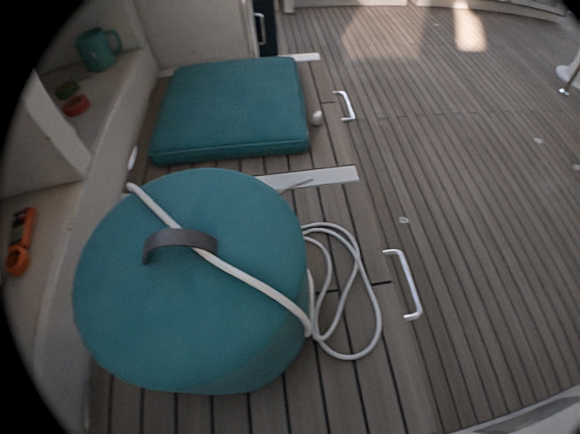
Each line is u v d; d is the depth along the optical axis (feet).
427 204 3.691
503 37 6.644
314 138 2.159
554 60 6.214
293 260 0.863
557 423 1.337
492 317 2.919
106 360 0.700
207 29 2.487
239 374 0.786
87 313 0.747
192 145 1.916
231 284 0.809
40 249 1.254
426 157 4.147
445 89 5.124
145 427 1.156
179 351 0.708
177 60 2.671
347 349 1.375
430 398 2.513
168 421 1.178
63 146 1.312
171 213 0.934
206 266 0.837
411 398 1.260
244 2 2.391
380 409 1.236
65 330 1.179
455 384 2.575
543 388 2.523
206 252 0.838
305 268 0.888
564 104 5.139
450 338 2.806
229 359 0.719
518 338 2.797
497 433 1.609
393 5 7.356
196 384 0.701
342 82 5.129
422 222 3.541
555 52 6.504
